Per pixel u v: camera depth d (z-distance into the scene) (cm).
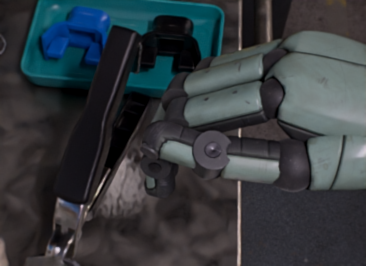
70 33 70.1
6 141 65.3
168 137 32.1
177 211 62.0
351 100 31.7
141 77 68.6
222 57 37.3
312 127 32.0
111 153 63.3
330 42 34.5
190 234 61.0
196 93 35.3
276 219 162.0
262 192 165.4
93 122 55.0
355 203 164.4
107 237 60.7
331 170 31.8
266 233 160.3
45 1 71.7
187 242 60.6
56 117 66.6
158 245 60.4
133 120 65.7
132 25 71.8
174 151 32.1
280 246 158.7
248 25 164.8
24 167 63.9
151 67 67.2
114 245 60.3
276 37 167.9
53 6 72.4
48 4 72.2
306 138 32.4
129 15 72.3
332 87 31.8
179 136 32.2
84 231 60.9
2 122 66.3
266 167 32.0
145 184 37.2
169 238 60.8
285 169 31.9
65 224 56.2
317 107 31.7
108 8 72.2
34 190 62.8
